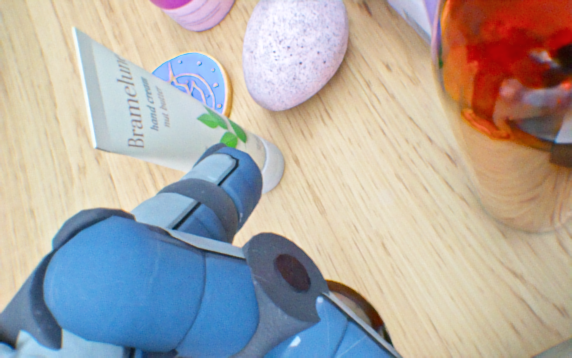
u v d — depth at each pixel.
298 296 0.063
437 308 0.228
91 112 0.169
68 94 0.392
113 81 0.186
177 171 0.322
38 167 0.388
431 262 0.234
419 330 0.230
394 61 0.267
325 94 0.283
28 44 0.431
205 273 0.055
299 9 0.236
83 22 0.404
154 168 0.332
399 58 0.266
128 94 0.188
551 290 0.210
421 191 0.244
